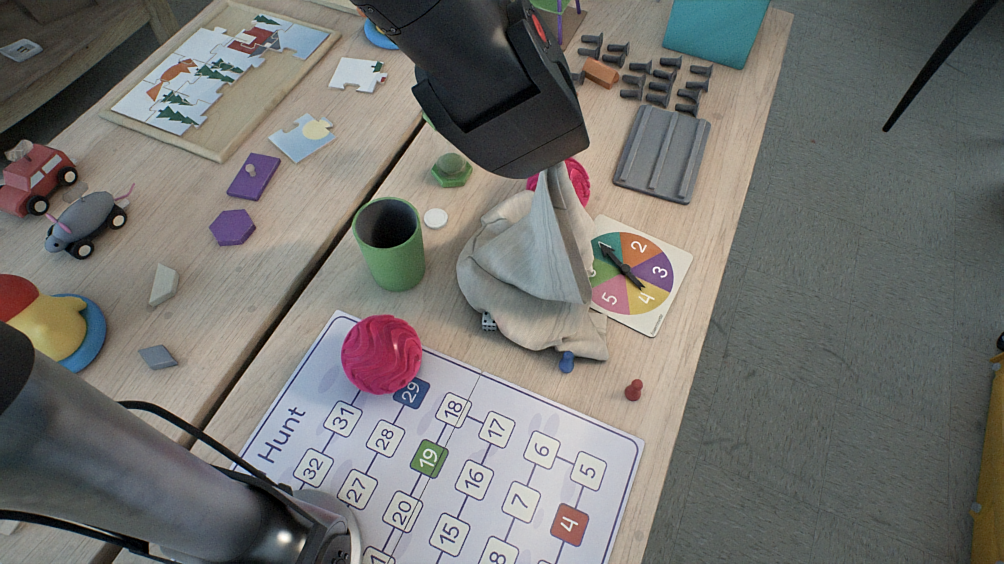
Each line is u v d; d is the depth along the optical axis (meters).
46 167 0.660
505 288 0.605
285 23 0.845
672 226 0.678
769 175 1.924
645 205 0.694
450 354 0.587
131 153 0.720
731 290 1.690
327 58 0.818
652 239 0.664
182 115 0.744
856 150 1.996
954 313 1.666
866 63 2.248
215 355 0.582
